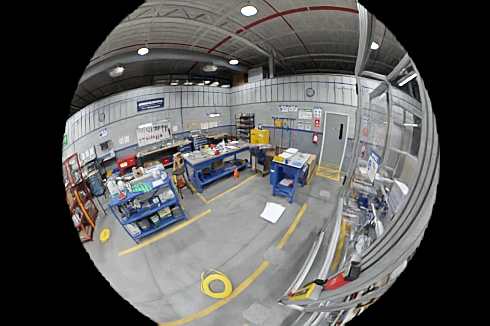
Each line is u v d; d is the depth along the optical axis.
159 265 0.813
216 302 0.548
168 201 1.583
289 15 1.633
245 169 3.992
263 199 2.512
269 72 4.645
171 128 4.282
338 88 2.807
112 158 2.264
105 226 0.745
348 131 3.052
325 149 3.796
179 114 4.401
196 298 0.535
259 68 4.848
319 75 3.069
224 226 1.800
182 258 1.079
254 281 0.891
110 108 1.740
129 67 2.358
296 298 0.222
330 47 2.941
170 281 0.645
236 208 2.251
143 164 3.532
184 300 0.442
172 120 4.221
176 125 4.429
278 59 4.529
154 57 1.929
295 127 4.412
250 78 5.403
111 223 0.954
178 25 1.568
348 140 3.134
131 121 2.741
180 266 0.940
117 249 0.553
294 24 2.114
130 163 2.671
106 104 1.497
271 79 4.381
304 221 1.812
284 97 4.320
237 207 2.279
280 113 4.652
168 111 3.956
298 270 0.969
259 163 3.558
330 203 2.138
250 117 5.731
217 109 5.903
